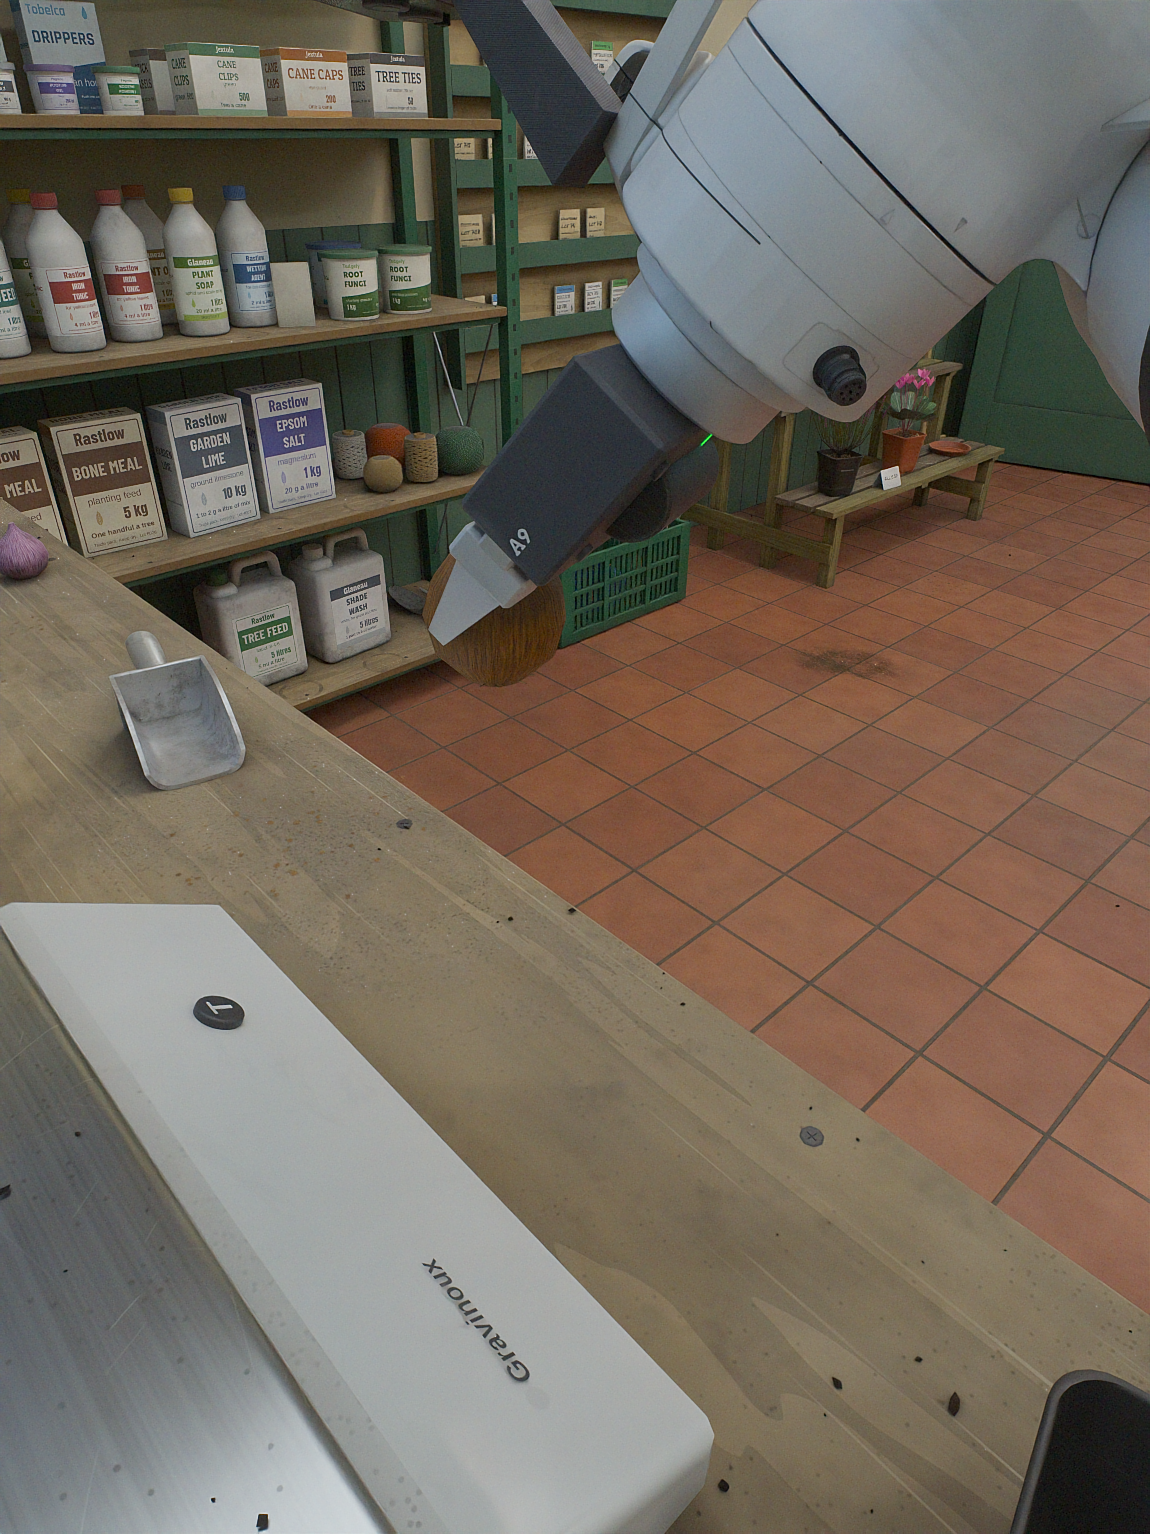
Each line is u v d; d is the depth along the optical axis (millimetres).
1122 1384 243
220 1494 196
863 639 2717
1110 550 3313
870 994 1596
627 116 254
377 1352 245
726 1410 306
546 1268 300
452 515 2740
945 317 237
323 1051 365
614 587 2801
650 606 2835
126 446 1809
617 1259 347
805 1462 294
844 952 1678
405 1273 275
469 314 2057
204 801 584
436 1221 300
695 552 3274
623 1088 410
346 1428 225
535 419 253
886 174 207
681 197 228
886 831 1969
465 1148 385
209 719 652
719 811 2025
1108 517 3600
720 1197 368
